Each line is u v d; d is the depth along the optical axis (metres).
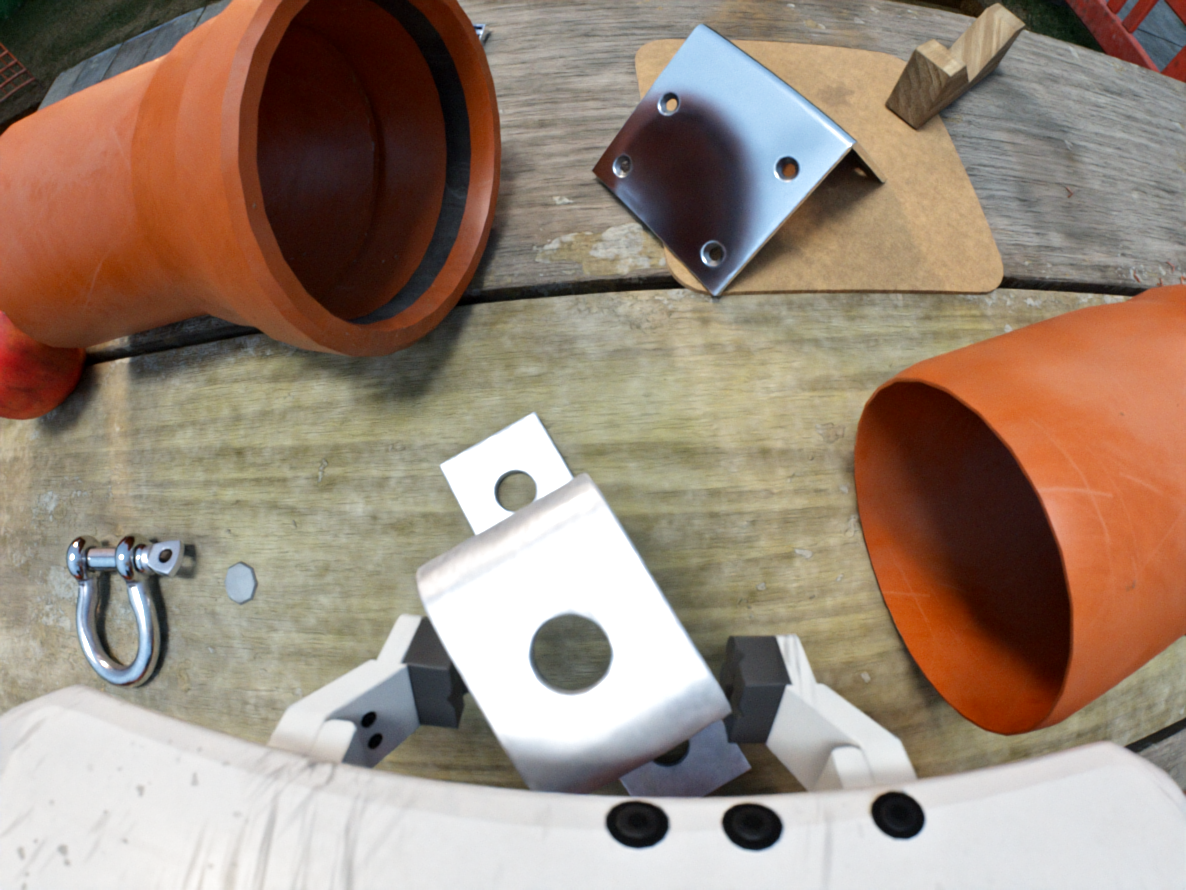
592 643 0.188
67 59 1.567
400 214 0.222
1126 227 0.227
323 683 0.186
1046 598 0.163
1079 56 0.267
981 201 0.230
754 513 0.197
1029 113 0.248
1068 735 0.166
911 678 0.179
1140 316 0.111
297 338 0.146
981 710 0.135
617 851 0.058
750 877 0.054
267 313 0.133
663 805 0.065
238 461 0.209
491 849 0.057
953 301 0.216
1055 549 0.176
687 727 0.096
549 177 0.237
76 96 0.133
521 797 0.066
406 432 0.209
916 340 0.212
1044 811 0.055
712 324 0.216
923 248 0.219
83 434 0.216
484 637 0.099
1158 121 0.253
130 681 0.177
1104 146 0.243
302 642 0.190
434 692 0.101
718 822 0.062
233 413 0.214
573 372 0.213
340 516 0.202
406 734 0.101
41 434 0.217
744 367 0.211
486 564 0.103
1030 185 0.233
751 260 0.219
